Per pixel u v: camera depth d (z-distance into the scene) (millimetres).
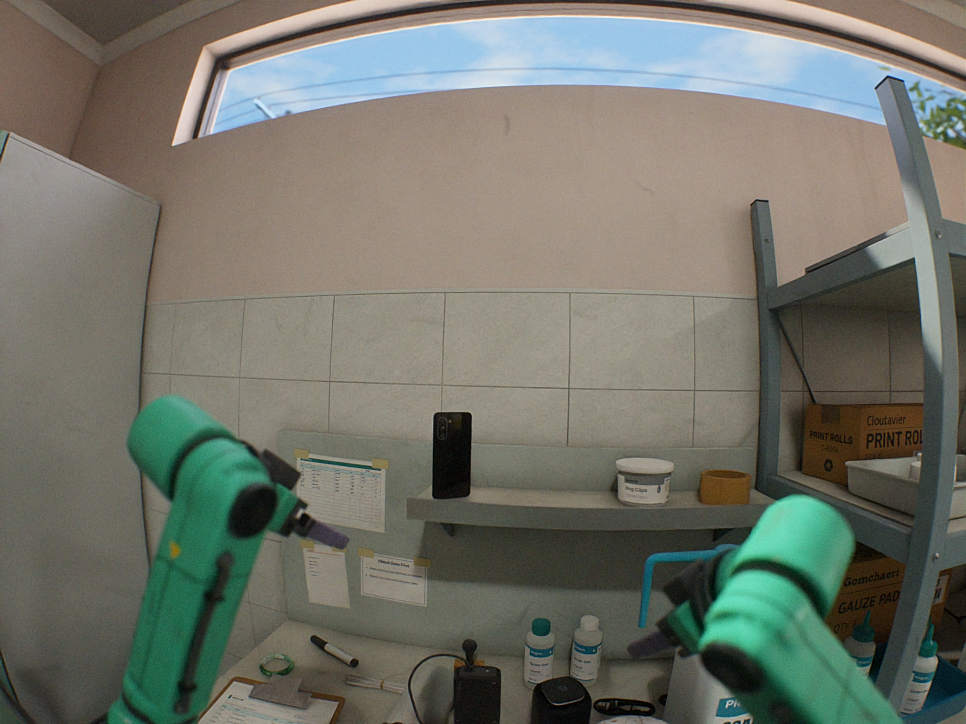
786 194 761
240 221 912
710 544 727
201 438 240
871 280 517
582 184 816
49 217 612
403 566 796
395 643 786
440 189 851
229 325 897
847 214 740
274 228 897
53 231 628
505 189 834
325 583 814
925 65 773
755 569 199
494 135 844
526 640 758
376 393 841
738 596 187
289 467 358
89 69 1032
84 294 733
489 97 852
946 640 485
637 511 596
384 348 845
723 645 169
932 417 316
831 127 751
